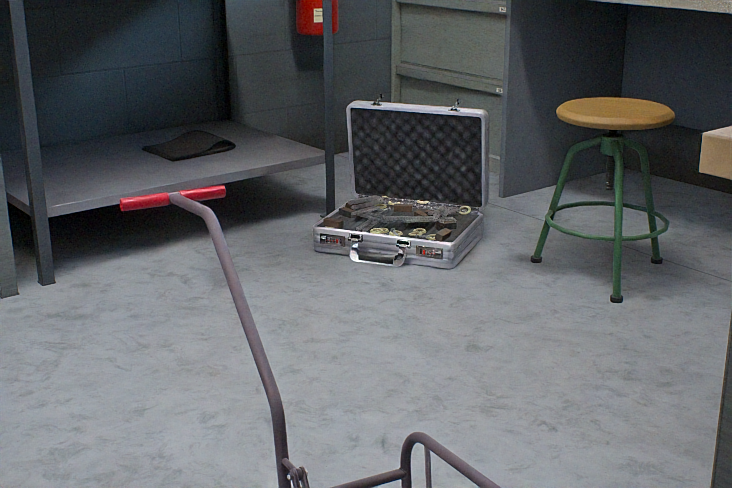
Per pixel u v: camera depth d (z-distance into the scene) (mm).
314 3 3739
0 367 2307
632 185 3696
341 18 4024
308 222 3309
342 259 2970
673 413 2079
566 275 2832
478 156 3067
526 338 2433
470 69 3895
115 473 1879
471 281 2794
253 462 1911
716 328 2481
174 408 2115
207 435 2008
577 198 3545
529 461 1907
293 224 3290
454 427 2030
